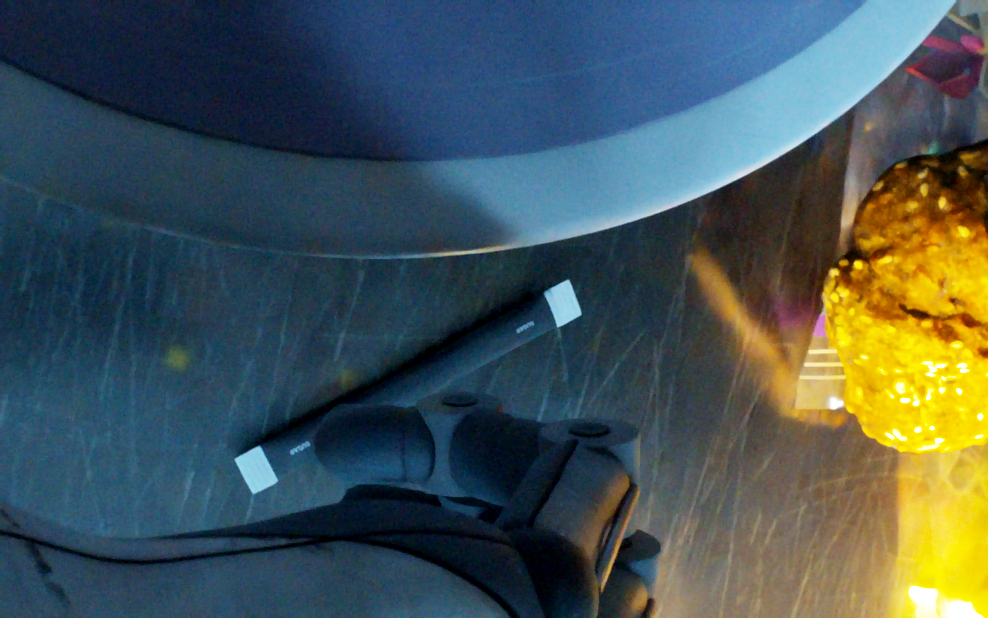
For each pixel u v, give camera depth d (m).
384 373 0.397
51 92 0.198
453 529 0.166
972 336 0.392
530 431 0.226
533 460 0.222
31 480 0.362
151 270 0.367
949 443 0.433
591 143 0.234
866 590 0.480
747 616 0.460
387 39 0.216
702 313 0.436
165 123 0.205
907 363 0.407
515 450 0.225
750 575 0.458
